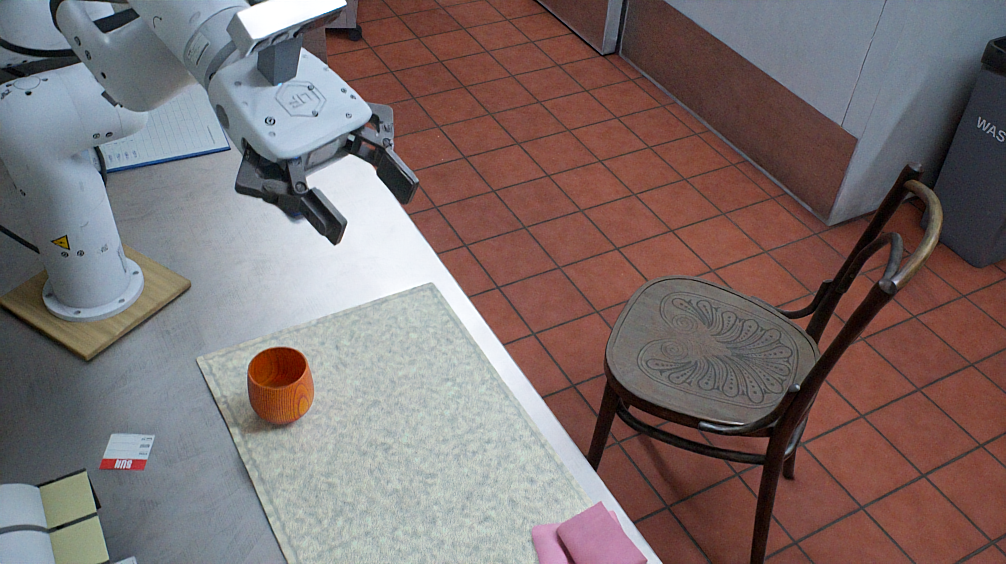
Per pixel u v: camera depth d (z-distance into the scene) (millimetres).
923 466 2197
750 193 2974
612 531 961
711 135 3214
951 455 2227
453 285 1304
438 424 1114
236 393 1132
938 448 2240
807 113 2801
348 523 1007
